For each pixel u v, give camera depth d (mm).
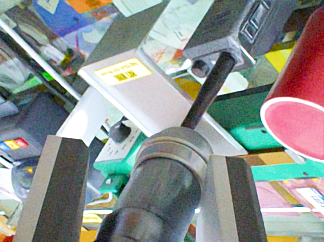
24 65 953
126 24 729
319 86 532
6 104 987
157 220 142
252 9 515
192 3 662
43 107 981
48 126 982
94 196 1018
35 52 916
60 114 994
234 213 133
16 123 964
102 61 709
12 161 1145
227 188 141
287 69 560
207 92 493
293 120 560
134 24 709
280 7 531
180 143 161
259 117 677
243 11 511
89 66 731
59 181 135
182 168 157
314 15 588
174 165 156
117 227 141
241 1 523
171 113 725
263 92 703
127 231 139
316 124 549
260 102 694
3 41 931
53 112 988
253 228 129
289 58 573
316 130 555
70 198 131
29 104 979
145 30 672
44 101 983
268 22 523
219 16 535
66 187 133
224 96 757
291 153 671
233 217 131
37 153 990
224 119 725
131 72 697
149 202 146
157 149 160
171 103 708
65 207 127
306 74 541
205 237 146
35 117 973
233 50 505
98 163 886
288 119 562
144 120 769
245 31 508
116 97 758
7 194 1278
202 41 526
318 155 583
